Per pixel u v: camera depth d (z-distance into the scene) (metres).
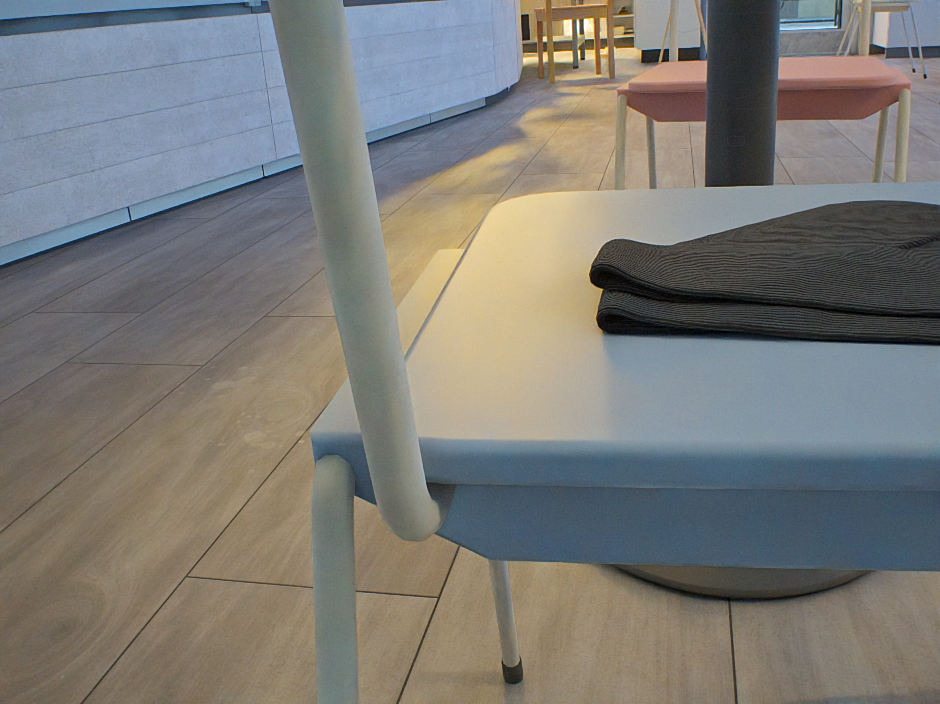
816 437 0.261
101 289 2.186
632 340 0.344
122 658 0.895
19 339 1.871
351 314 0.221
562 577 0.976
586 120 4.430
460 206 2.767
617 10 10.292
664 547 0.318
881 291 0.358
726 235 0.460
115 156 2.700
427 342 0.357
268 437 1.350
